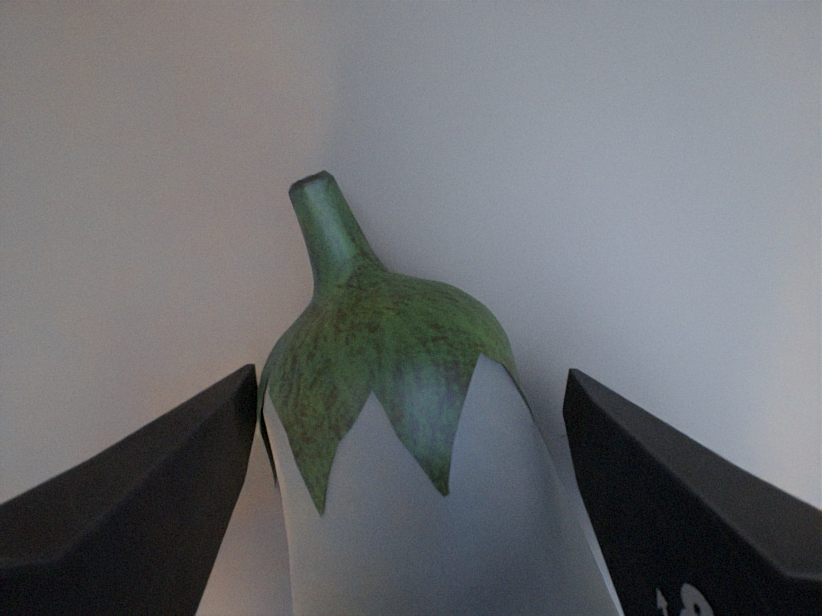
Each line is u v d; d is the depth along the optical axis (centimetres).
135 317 14.3
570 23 13.4
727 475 7.4
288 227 14.0
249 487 14.4
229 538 14.5
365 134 13.7
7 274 14.4
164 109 13.9
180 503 8.2
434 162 13.7
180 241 14.1
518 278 13.8
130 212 14.1
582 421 10.2
